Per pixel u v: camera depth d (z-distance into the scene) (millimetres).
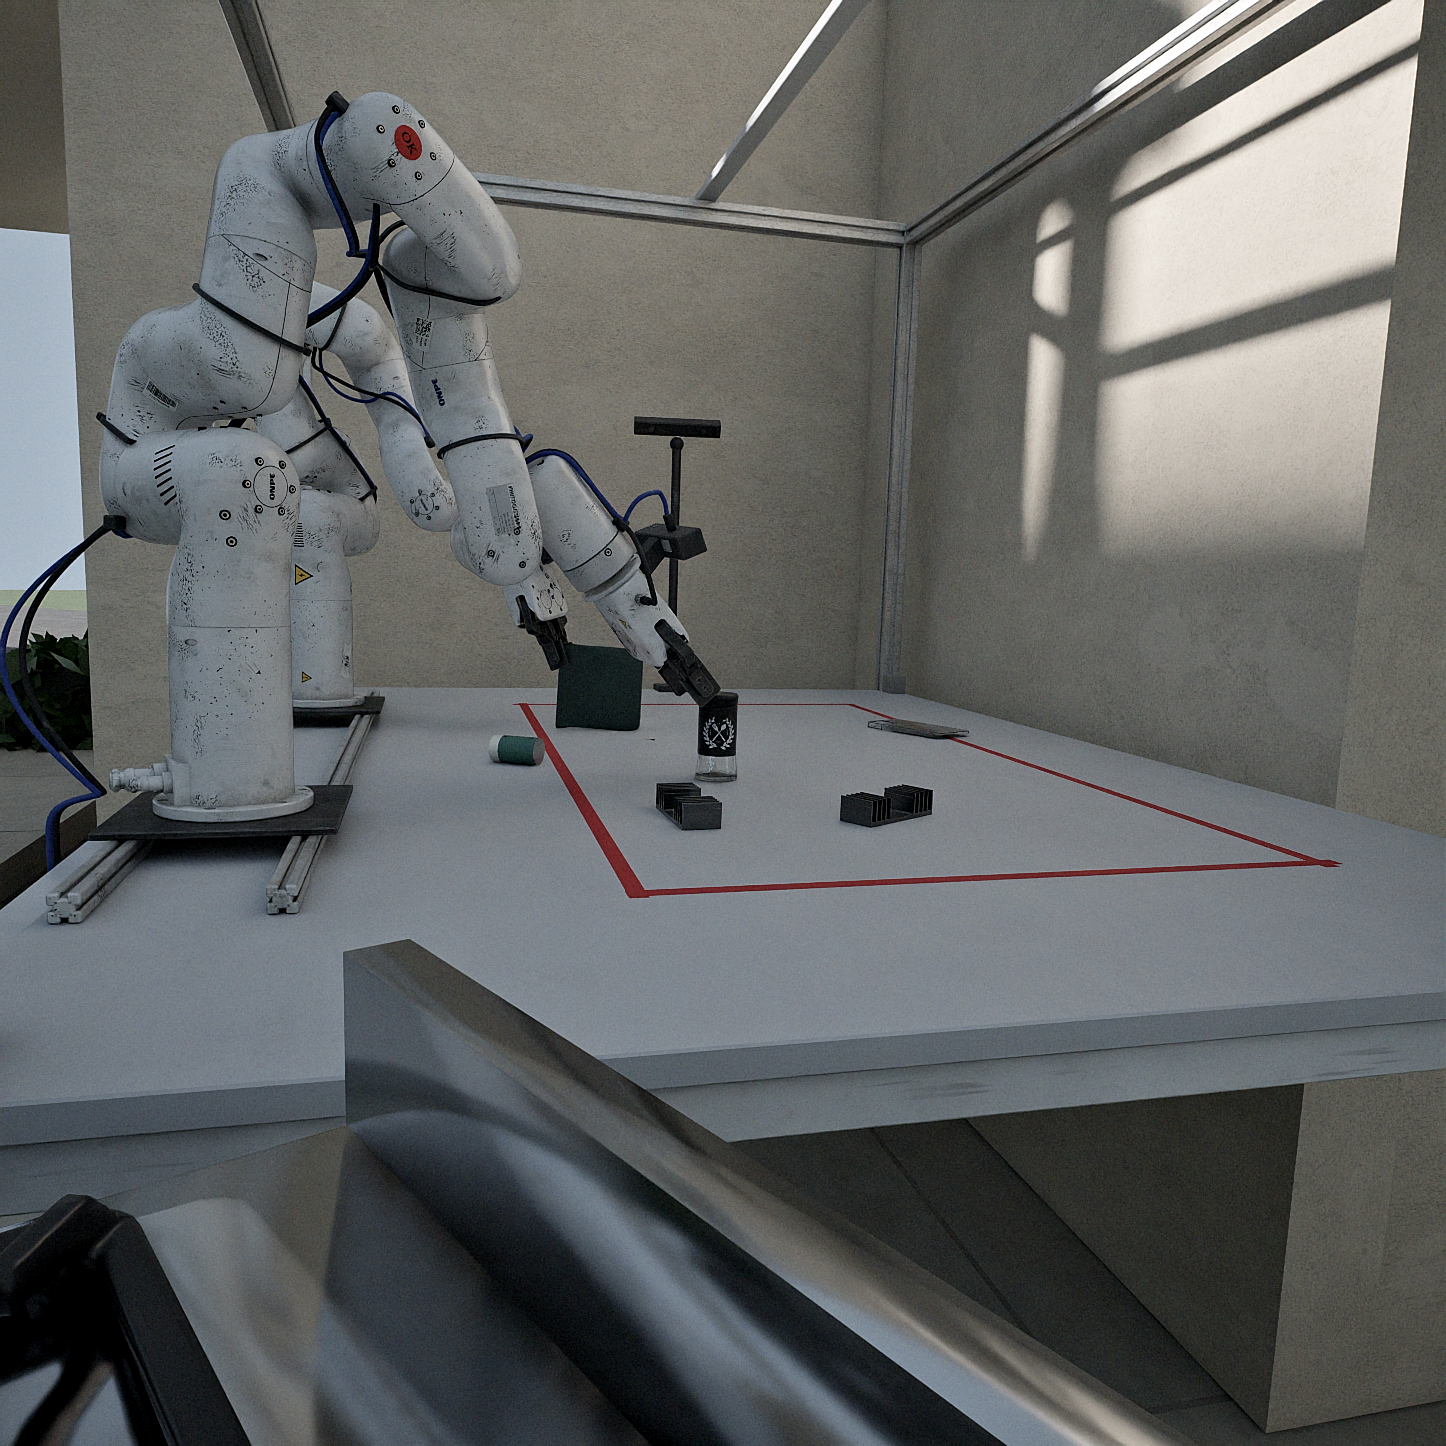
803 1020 585
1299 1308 1381
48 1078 494
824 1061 565
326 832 870
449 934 705
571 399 2511
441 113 2363
